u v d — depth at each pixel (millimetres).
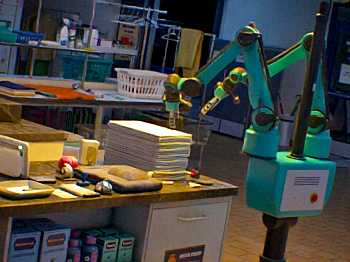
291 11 14328
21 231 3415
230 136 14267
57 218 3785
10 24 11841
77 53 13242
